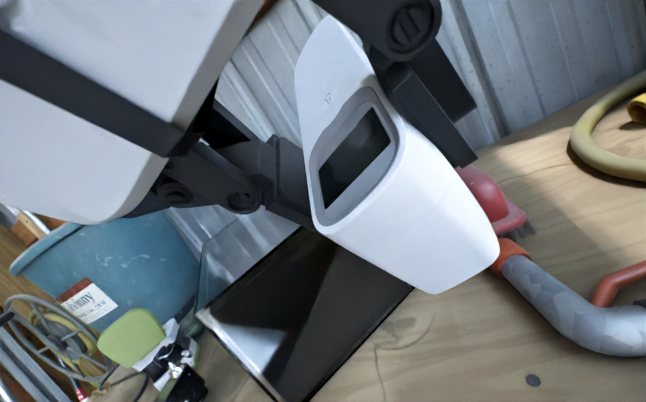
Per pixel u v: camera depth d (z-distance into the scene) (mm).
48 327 834
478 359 230
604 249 244
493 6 497
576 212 292
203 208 859
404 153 59
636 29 470
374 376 272
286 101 656
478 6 499
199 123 57
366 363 290
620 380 172
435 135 69
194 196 87
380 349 294
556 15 483
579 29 482
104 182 53
